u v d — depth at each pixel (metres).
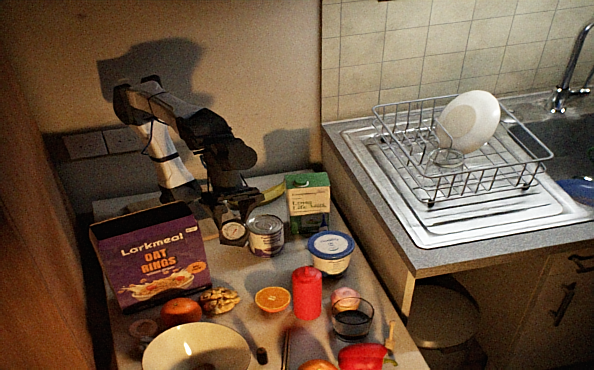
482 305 2.025
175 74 1.625
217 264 1.658
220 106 1.728
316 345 1.468
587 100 1.909
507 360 1.967
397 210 1.562
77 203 1.868
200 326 1.422
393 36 1.676
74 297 1.458
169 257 1.454
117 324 1.520
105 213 1.808
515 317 1.843
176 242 1.429
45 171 1.539
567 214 1.546
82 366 1.391
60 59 1.526
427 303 1.972
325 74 1.716
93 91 1.609
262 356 1.397
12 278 1.141
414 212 1.564
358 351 1.377
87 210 1.897
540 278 1.670
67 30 1.478
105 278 1.627
